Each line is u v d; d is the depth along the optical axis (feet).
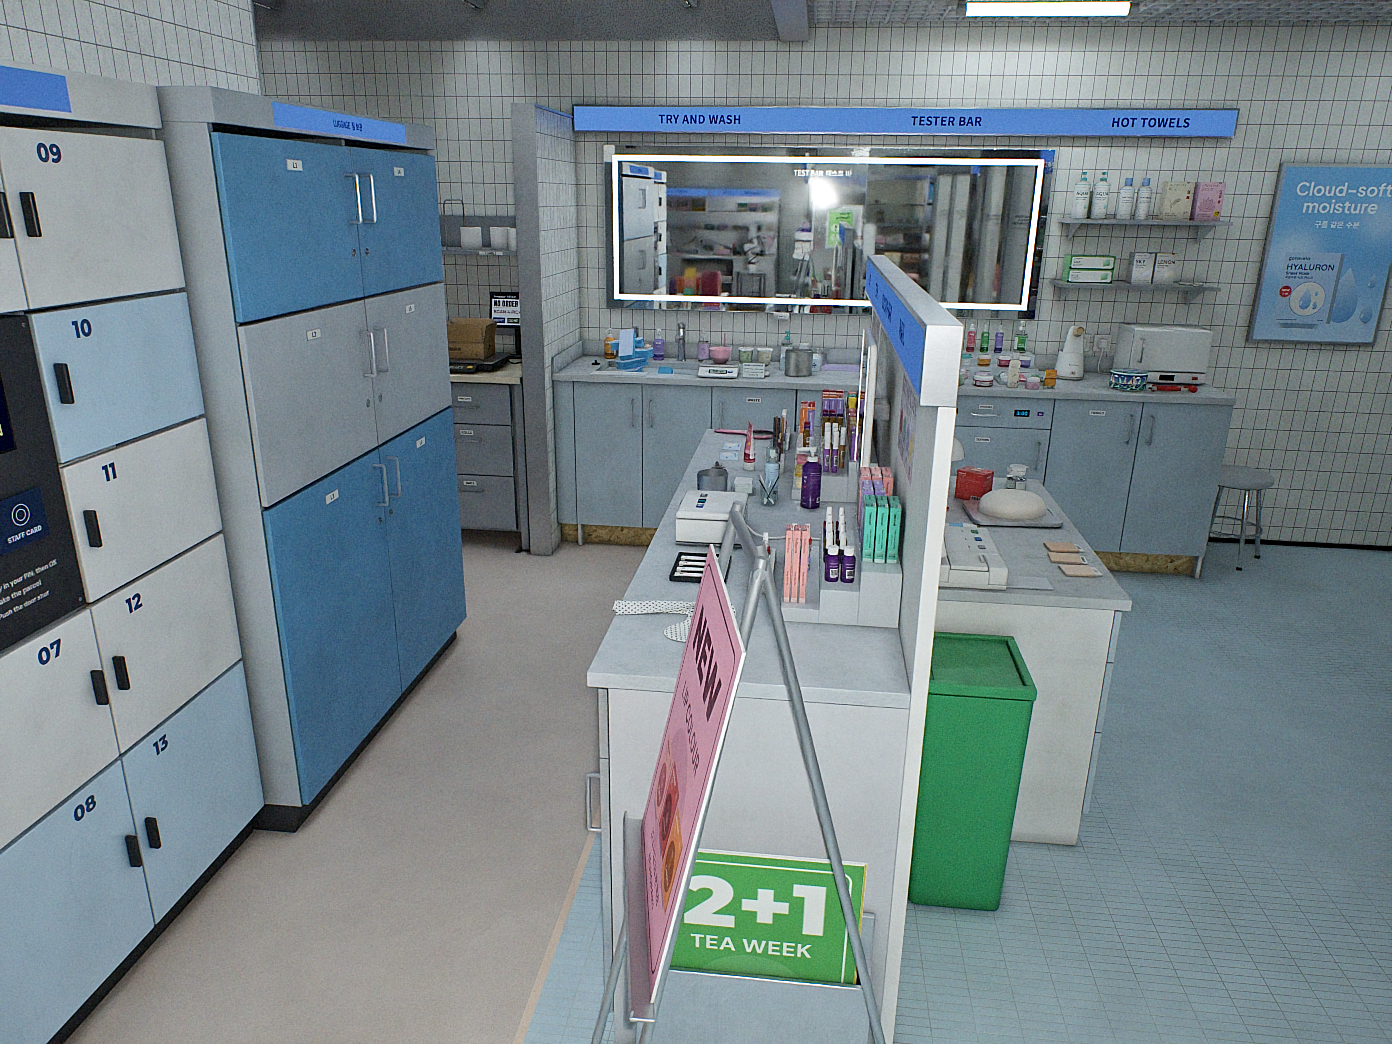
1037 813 8.950
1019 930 7.952
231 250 7.333
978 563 8.414
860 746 5.789
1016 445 15.080
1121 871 8.673
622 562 15.786
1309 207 15.256
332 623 9.190
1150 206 15.581
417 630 11.252
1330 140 14.994
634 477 15.968
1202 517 15.103
